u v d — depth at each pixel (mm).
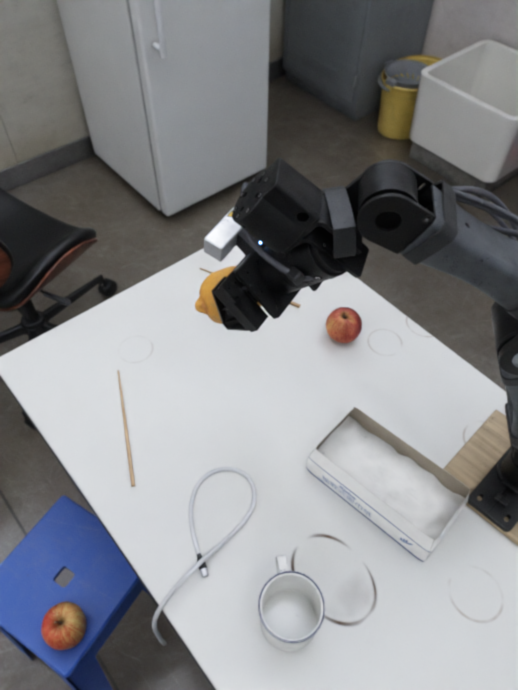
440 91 2424
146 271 2286
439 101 2453
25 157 2541
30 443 1816
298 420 1025
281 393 1060
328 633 816
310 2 2773
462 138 2460
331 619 827
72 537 1185
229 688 774
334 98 2963
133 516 915
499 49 2614
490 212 598
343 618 828
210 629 817
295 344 1130
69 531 1193
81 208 2513
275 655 798
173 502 929
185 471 962
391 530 881
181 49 1973
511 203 2571
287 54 3068
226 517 915
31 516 1674
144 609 1525
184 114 2148
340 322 1083
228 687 775
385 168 541
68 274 2269
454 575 867
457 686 780
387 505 854
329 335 1120
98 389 1060
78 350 1114
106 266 2299
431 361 1109
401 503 899
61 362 1096
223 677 782
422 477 928
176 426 1014
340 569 869
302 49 2966
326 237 580
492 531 908
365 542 894
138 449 986
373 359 1110
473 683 783
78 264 2304
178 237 2410
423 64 2735
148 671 1439
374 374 1088
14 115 2398
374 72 2811
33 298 2189
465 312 2175
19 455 1791
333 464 895
